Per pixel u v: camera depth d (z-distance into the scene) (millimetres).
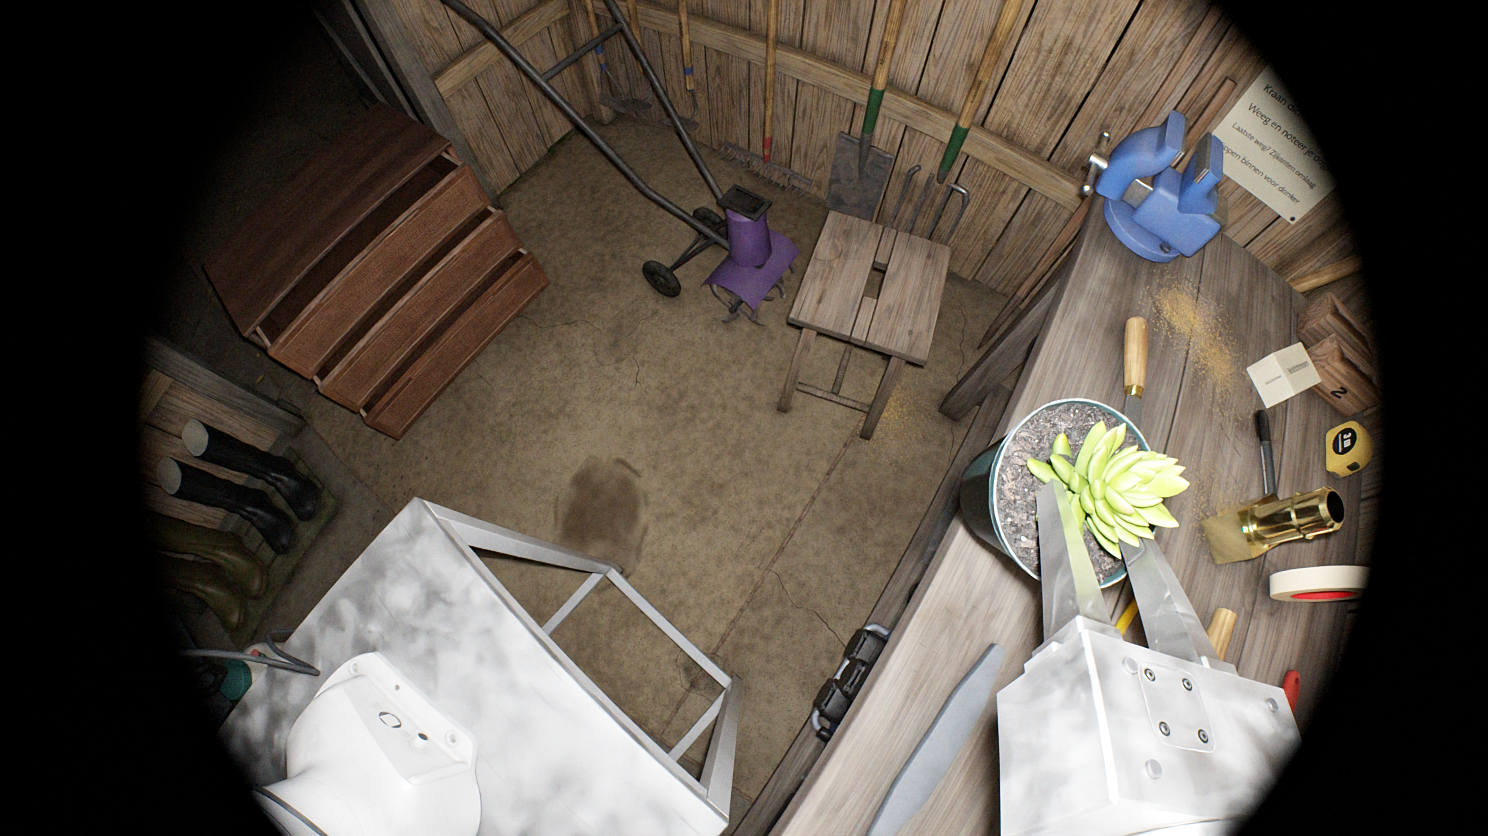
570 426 1447
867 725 424
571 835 374
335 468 1378
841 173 1447
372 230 1158
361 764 301
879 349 986
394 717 377
